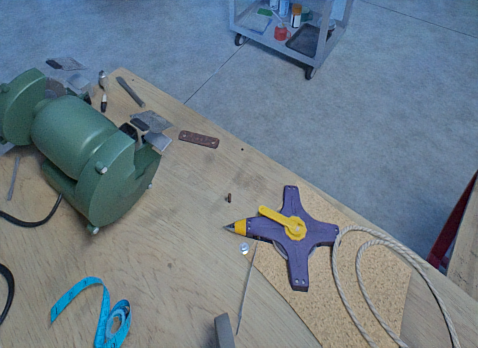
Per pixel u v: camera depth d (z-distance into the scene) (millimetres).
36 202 849
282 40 2416
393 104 2187
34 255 771
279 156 1912
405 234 1627
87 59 2512
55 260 761
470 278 915
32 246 783
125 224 805
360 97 2229
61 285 732
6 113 791
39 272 750
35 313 710
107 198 683
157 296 709
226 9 2979
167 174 895
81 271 744
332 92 2261
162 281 725
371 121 2088
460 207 1277
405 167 1866
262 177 888
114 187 688
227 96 2236
